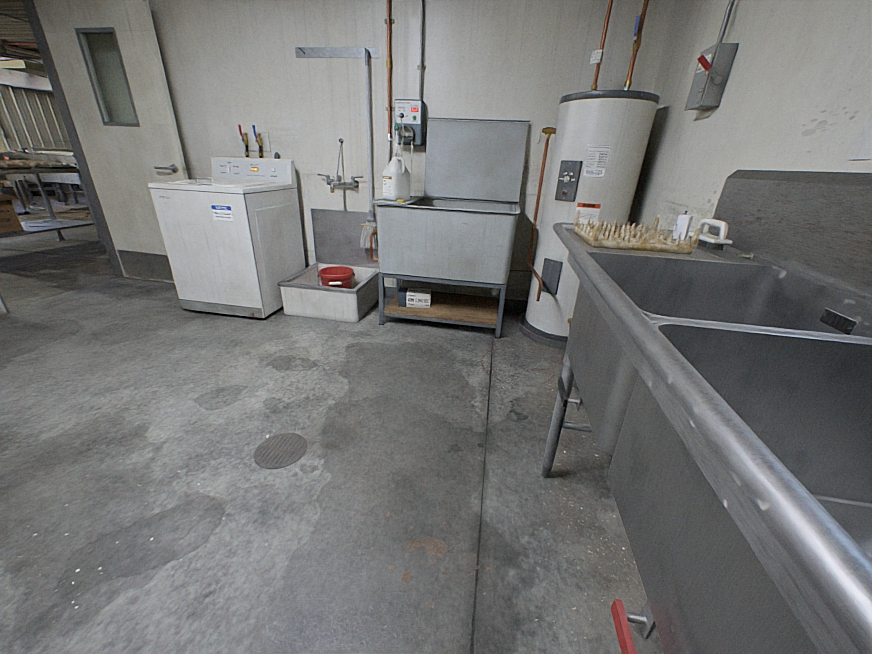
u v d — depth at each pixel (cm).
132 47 252.3
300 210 304.7
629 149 198.2
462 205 272.2
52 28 258.8
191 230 243.9
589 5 219.8
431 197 272.8
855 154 91.8
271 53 260.7
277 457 147.3
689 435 38.9
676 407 42.1
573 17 223.4
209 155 299.3
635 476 59.4
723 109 151.8
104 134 283.6
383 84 256.2
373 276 292.7
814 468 66.6
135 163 288.1
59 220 439.4
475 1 228.6
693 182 169.1
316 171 289.2
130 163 289.0
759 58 132.9
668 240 118.2
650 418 56.2
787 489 27.2
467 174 262.4
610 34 223.6
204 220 239.2
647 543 53.2
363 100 262.6
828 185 93.4
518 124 247.6
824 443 64.4
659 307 113.4
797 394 61.8
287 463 144.4
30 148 609.2
